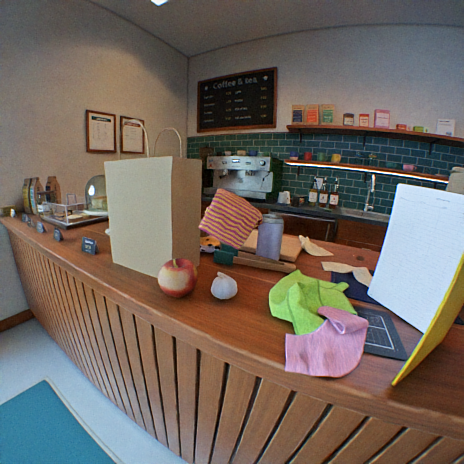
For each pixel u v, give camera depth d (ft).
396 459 0.651
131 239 1.581
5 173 4.016
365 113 5.264
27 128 4.162
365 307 1.144
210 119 8.353
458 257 0.683
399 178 5.182
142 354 1.716
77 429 2.576
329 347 0.851
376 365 0.722
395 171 4.717
